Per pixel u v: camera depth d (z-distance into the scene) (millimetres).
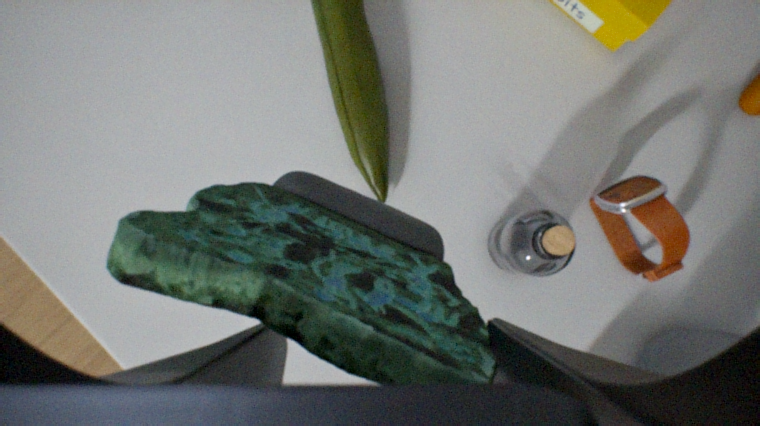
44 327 1109
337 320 119
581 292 409
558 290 409
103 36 411
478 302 406
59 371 53
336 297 128
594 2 385
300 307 122
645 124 421
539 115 418
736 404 50
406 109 415
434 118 415
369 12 419
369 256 163
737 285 414
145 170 404
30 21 410
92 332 395
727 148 421
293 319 123
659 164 419
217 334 398
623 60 424
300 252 143
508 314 406
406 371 119
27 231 398
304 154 410
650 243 414
